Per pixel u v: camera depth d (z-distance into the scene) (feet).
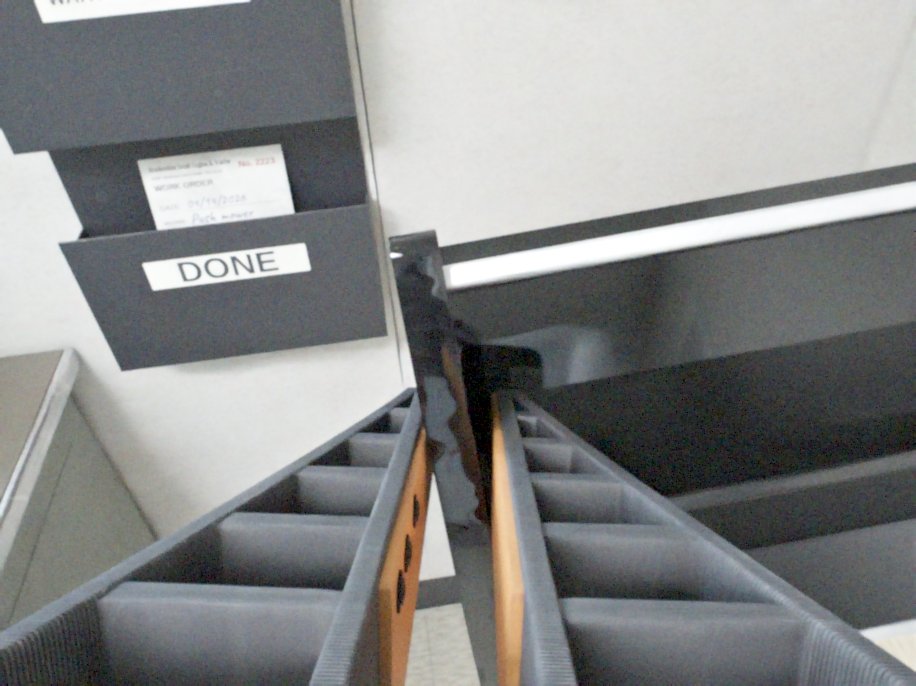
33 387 2.485
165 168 2.249
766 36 2.283
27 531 2.297
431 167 2.415
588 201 2.598
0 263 2.408
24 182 2.236
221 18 1.811
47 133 1.935
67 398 2.570
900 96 2.424
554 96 2.313
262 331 2.494
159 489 3.284
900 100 2.426
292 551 0.208
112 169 2.236
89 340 2.674
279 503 0.241
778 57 2.337
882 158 2.554
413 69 2.187
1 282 2.457
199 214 2.335
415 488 0.251
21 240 2.365
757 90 2.404
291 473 0.249
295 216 2.217
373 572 0.178
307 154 2.301
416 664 4.085
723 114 2.445
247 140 2.240
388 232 2.559
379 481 0.250
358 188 2.408
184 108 1.947
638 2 2.153
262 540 0.208
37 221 2.329
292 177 2.346
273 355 2.856
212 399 2.964
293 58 1.903
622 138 2.449
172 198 2.298
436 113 2.292
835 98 2.468
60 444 2.596
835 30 2.303
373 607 0.168
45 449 2.360
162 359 2.510
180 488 3.301
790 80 2.397
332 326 2.526
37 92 1.861
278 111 1.992
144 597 0.165
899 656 1.046
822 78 2.410
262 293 2.389
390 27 2.096
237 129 2.009
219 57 1.873
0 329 2.582
